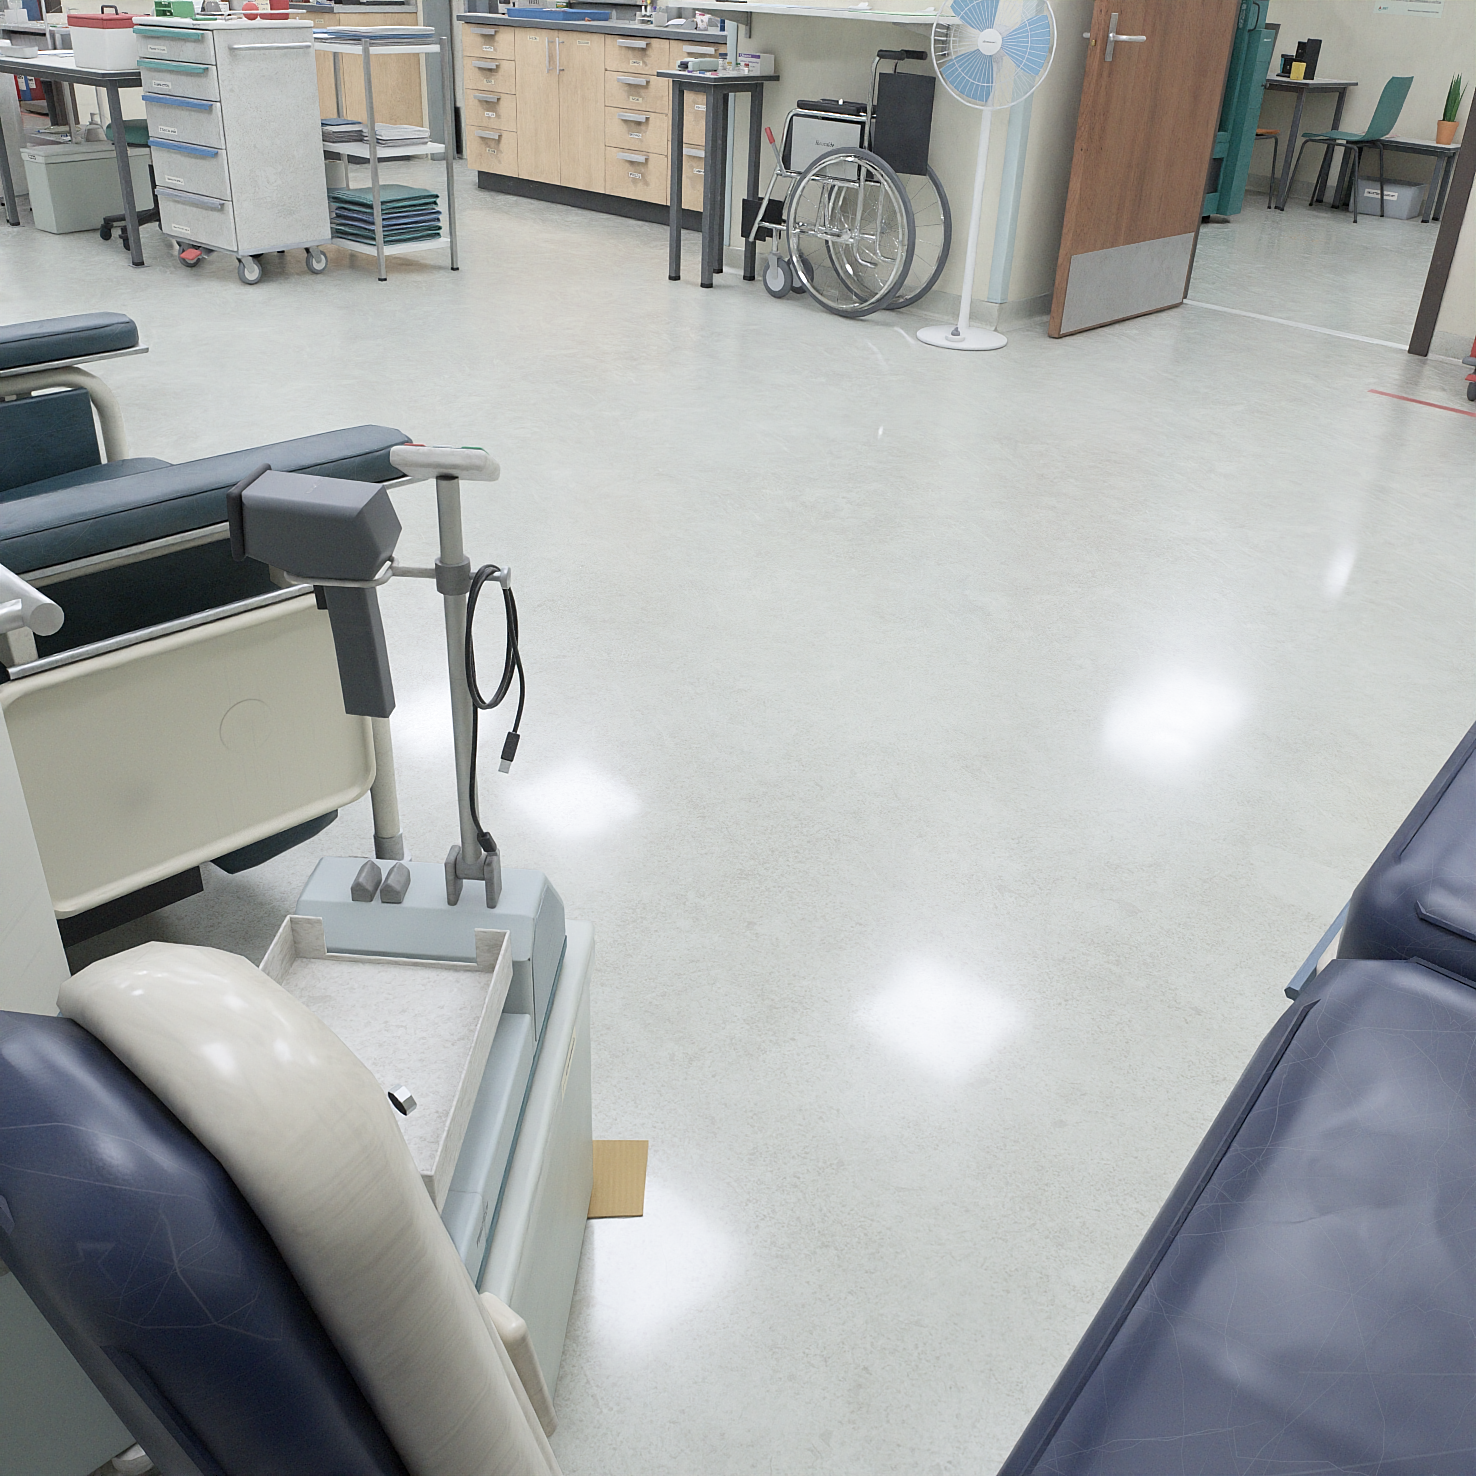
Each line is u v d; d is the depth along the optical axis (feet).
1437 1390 1.744
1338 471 12.482
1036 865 6.751
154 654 4.386
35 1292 0.959
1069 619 9.331
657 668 8.445
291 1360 1.049
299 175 17.334
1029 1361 4.320
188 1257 0.956
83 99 27.915
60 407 6.202
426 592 9.300
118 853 4.601
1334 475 12.373
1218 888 6.637
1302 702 8.398
